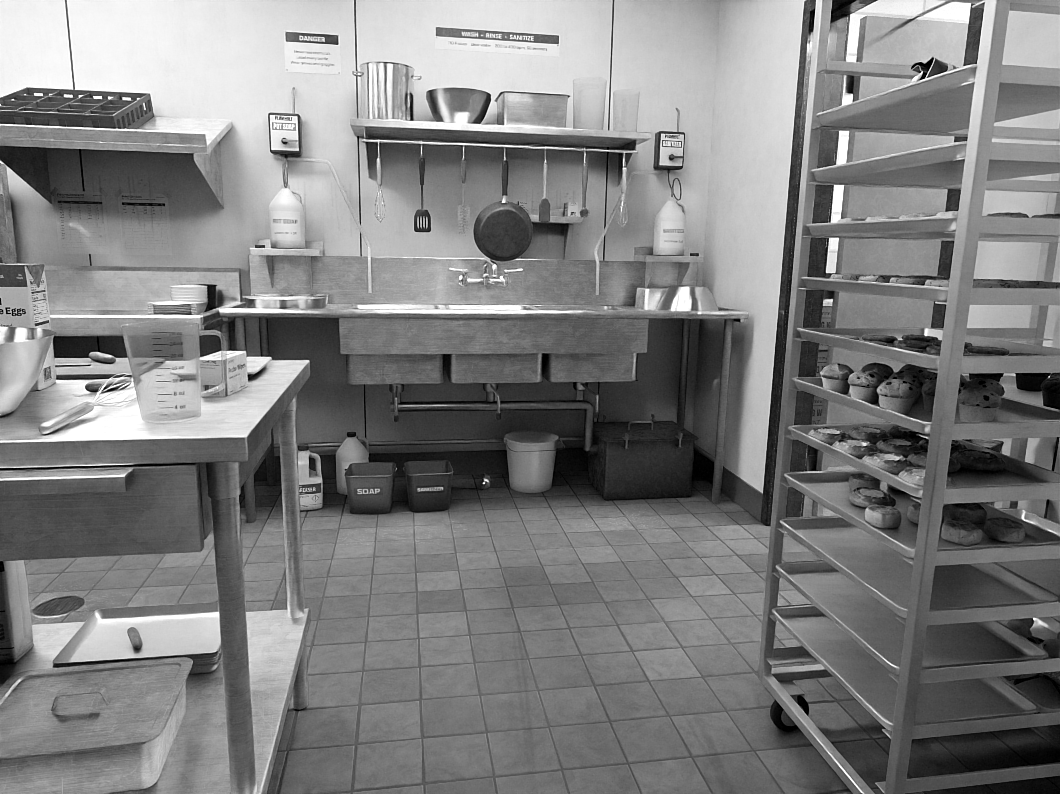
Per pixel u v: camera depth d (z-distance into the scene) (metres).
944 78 1.197
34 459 1.035
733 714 1.912
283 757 1.719
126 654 1.604
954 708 1.443
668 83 3.682
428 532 3.093
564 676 2.068
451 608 2.447
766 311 3.223
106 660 1.541
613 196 3.746
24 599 1.643
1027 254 1.871
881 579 1.485
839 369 1.589
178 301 3.070
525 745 1.777
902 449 1.524
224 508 1.132
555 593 2.570
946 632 1.507
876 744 1.805
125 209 3.385
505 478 3.848
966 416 1.337
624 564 2.821
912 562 1.296
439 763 1.708
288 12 3.341
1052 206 1.726
